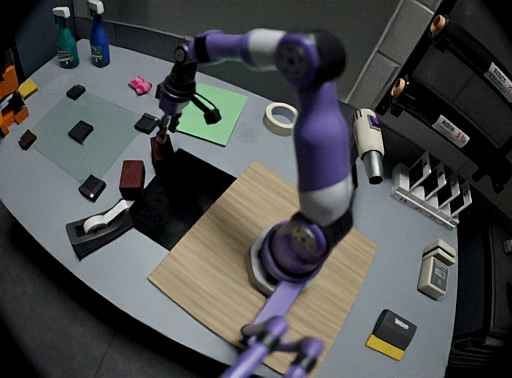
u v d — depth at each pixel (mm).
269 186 654
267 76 801
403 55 572
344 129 279
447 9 398
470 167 712
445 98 599
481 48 366
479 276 679
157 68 836
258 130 772
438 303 597
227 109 777
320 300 528
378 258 636
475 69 412
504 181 550
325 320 505
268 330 217
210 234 553
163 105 471
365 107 751
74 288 1116
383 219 709
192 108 747
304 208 339
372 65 638
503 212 753
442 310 586
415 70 587
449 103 602
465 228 877
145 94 753
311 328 490
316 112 269
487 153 535
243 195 623
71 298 1079
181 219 573
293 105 853
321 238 340
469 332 587
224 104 786
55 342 904
